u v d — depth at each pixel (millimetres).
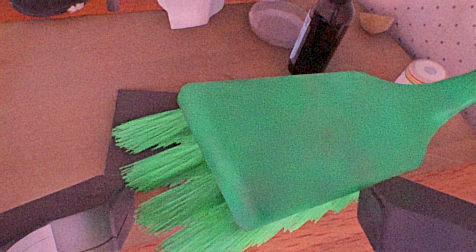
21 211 96
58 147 490
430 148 570
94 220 99
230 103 97
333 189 100
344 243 462
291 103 108
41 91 538
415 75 527
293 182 94
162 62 602
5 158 471
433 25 655
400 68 669
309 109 111
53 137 497
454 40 625
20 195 446
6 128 496
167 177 109
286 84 112
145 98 528
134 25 644
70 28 620
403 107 132
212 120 92
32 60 569
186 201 102
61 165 475
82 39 609
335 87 122
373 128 121
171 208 103
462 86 131
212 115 93
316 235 464
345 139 112
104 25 634
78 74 565
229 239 104
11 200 441
